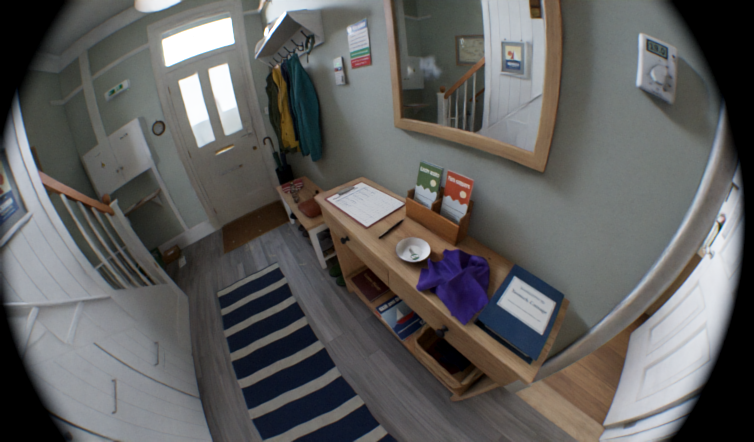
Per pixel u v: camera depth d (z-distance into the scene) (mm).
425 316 610
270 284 1599
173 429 377
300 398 885
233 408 773
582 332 388
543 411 574
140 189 1473
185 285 1591
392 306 1170
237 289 1560
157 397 445
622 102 163
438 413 765
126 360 403
